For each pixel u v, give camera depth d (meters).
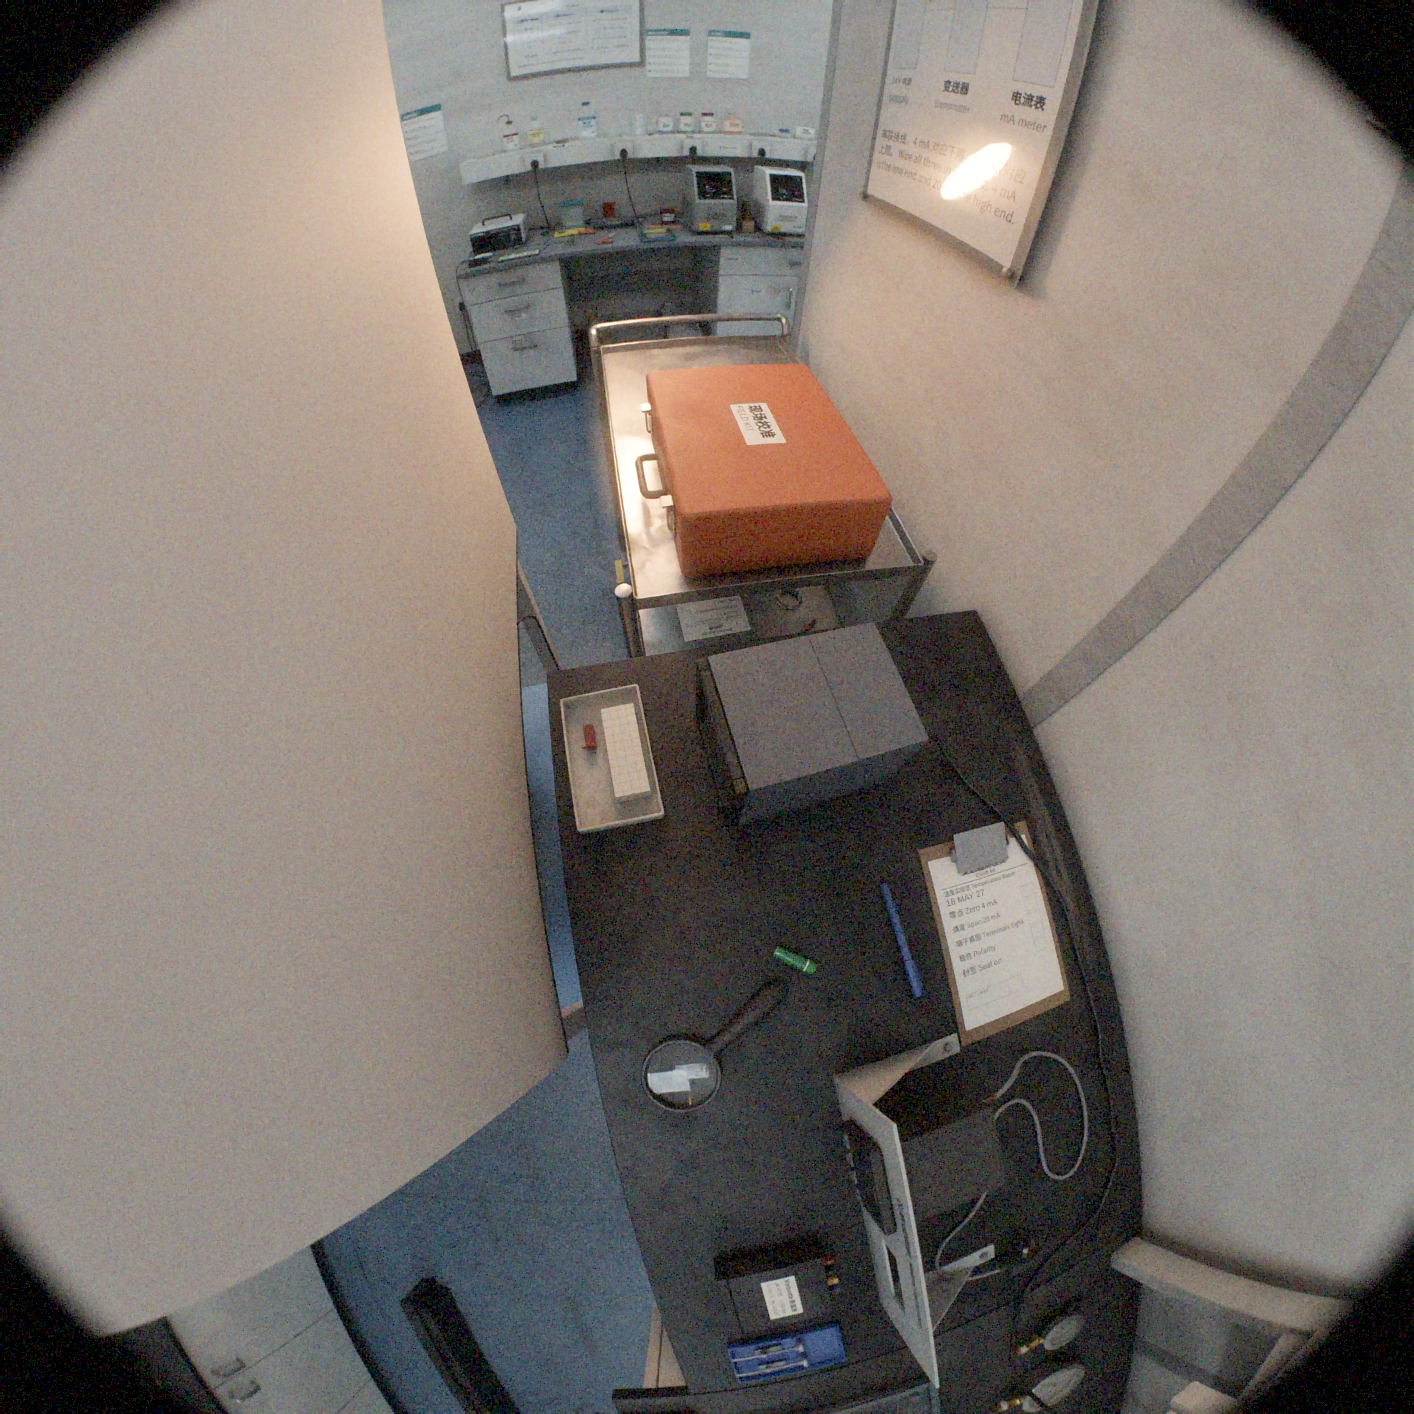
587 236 1.800
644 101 1.424
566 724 0.626
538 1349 0.648
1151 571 0.406
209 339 0.128
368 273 0.280
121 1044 0.063
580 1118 1.053
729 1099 0.447
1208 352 0.254
